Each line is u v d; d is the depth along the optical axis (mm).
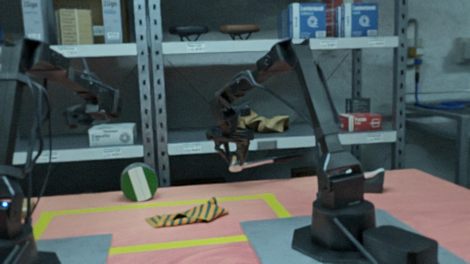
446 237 956
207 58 2088
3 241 772
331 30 1869
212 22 2068
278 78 2156
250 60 2119
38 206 1276
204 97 2105
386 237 803
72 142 1692
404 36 1637
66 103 2034
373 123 1728
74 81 985
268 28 2121
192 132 1840
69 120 1191
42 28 1495
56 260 862
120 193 1380
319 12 1642
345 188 882
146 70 1530
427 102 2275
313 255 846
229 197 1298
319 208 887
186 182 1952
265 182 1449
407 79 2247
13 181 798
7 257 760
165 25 2045
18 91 825
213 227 1063
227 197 1299
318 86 941
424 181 1396
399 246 762
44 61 850
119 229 1071
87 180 2097
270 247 910
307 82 929
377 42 1622
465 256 862
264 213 1149
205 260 884
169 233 1034
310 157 2236
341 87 2206
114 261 894
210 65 2092
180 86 2087
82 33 1540
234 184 1438
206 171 2173
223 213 1132
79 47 1486
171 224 1073
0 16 1944
